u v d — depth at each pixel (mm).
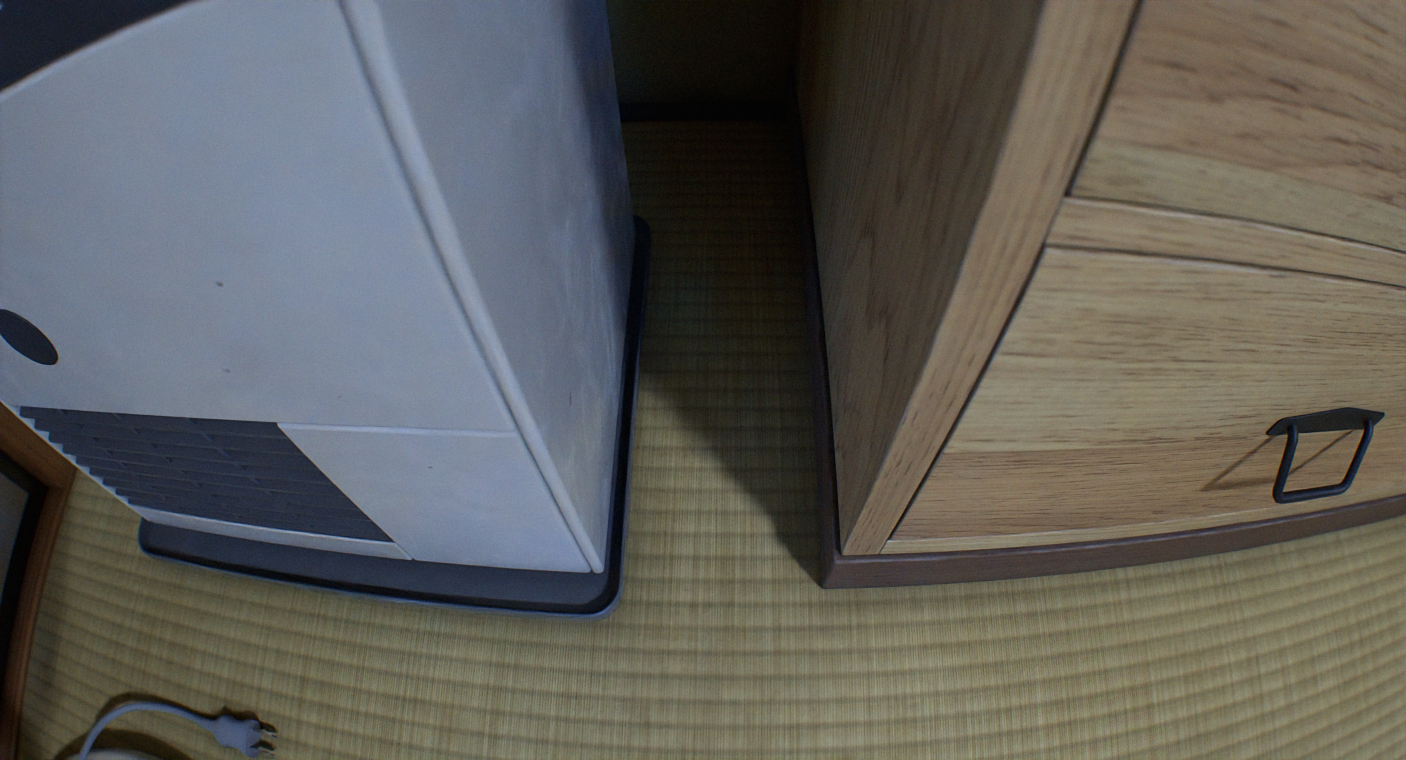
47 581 396
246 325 200
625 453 451
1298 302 175
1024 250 170
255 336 205
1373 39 92
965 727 354
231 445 283
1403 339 185
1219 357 204
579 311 327
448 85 157
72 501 439
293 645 387
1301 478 299
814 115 471
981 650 379
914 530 334
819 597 404
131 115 126
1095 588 392
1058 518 326
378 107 136
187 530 421
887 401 267
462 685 378
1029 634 381
